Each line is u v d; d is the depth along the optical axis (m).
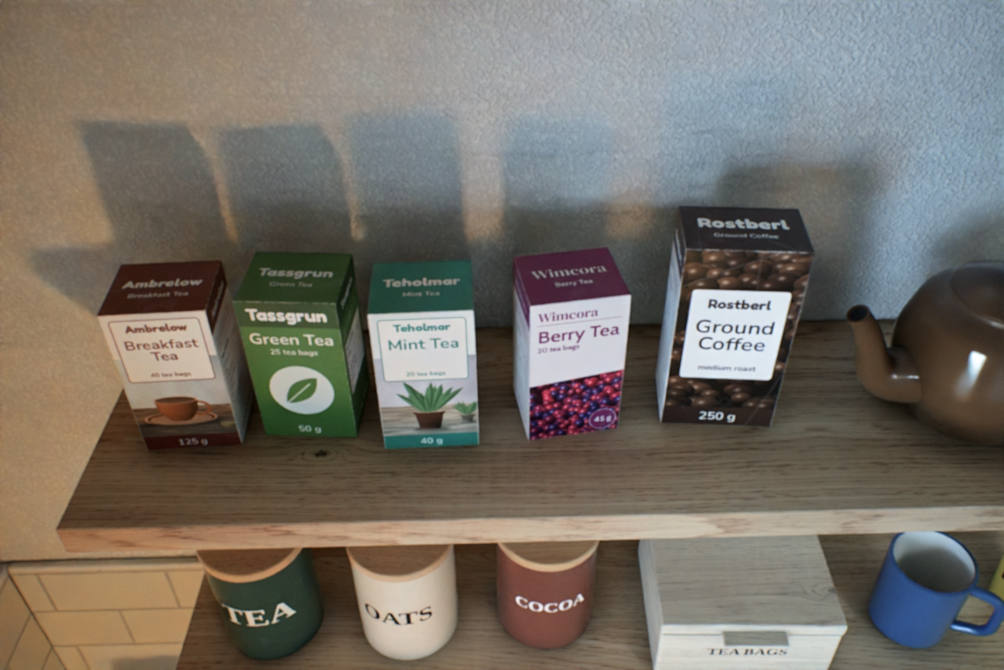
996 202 0.752
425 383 0.653
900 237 0.771
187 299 0.624
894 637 0.877
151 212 0.734
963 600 0.827
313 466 0.681
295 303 0.621
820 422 0.717
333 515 0.643
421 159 0.710
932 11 0.647
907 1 0.641
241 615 0.822
